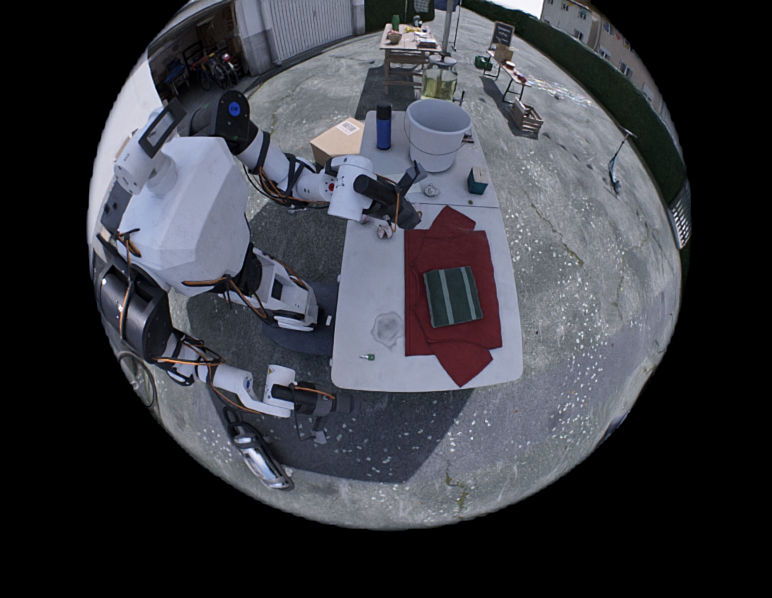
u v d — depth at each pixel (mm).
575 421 920
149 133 149
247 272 532
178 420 776
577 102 3556
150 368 973
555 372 1200
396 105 2722
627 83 2591
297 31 3632
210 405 998
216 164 298
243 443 736
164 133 174
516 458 859
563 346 1297
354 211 418
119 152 960
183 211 239
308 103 2785
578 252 1705
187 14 945
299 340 1213
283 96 2950
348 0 3856
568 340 1316
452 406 1153
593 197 2068
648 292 1407
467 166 1152
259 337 1344
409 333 742
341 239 1750
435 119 1091
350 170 412
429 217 986
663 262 1577
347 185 411
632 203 2087
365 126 1308
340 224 1816
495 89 3200
